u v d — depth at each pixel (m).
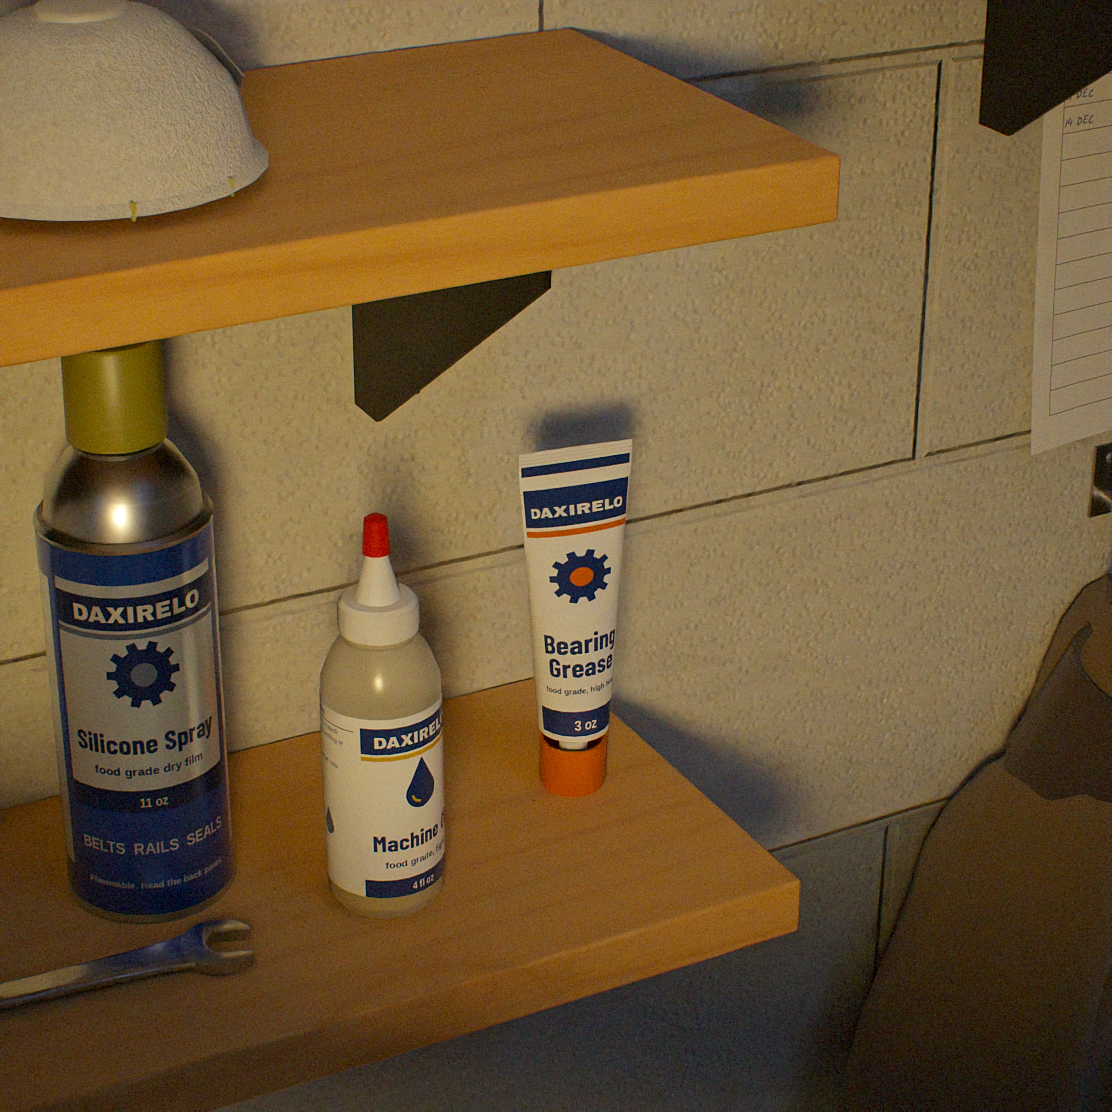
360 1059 0.938
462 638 1.139
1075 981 1.246
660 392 1.138
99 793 0.956
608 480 1.022
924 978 1.279
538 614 1.033
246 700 1.097
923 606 1.266
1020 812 1.266
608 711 1.059
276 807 1.059
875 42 1.118
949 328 1.203
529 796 1.068
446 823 1.048
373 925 0.981
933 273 1.186
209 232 0.802
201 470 1.042
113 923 0.980
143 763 0.948
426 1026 0.947
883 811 1.310
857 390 1.191
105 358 0.892
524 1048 1.256
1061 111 1.181
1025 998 1.253
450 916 0.987
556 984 0.970
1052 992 1.248
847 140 1.132
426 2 1.007
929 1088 1.270
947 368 1.213
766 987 1.321
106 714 0.939
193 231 0.803
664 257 1.110
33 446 1.002
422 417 1.083
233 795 1.067
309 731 1.119
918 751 1.305
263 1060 0.916
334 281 0.805
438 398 1.083
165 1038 0.914
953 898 1.275
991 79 1.145
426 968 0.955
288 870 1.015
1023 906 1.253
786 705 1.249
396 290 0.817
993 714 1.321
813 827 1.291
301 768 1.087
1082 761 1.258
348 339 1.051
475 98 0.942
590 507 1.022
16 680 1.039
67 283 0.763
